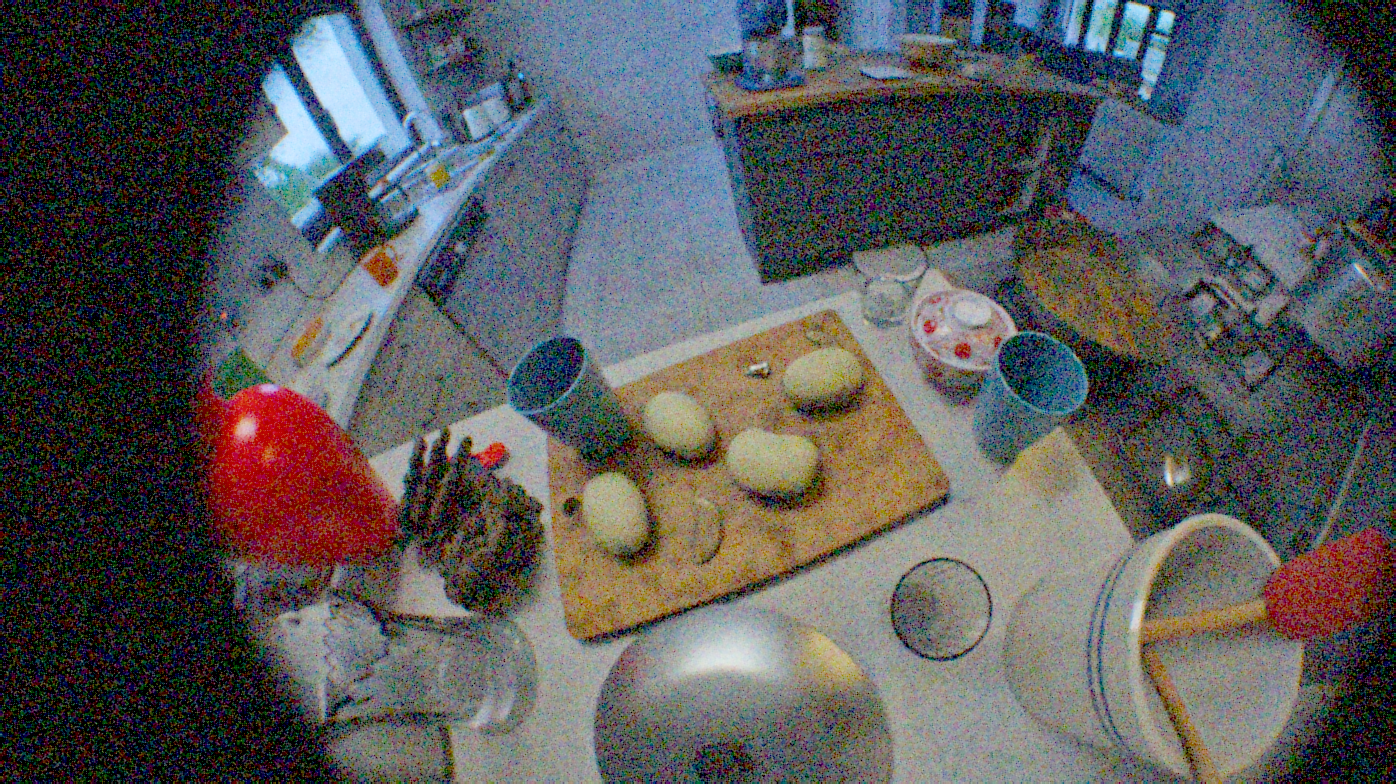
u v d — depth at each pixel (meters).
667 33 2.188
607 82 2.315
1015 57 4.137
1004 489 0.340
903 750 0.217
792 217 1.559
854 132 1.327
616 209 2.550
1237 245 0.614
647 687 0.234
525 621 0.276
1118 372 0.429
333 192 0.651
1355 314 0.292
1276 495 0.295
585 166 2.751
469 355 0.976
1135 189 2.289
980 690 0.239
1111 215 2.276
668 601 0.279
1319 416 0.344
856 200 1.591
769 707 0.224
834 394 0.357
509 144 1.396
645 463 0.355
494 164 1.276
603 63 2.184
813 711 0.223
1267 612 0.112
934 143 1.467
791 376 0.360
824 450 0.356
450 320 0.909
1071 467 0.345
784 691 0.232
